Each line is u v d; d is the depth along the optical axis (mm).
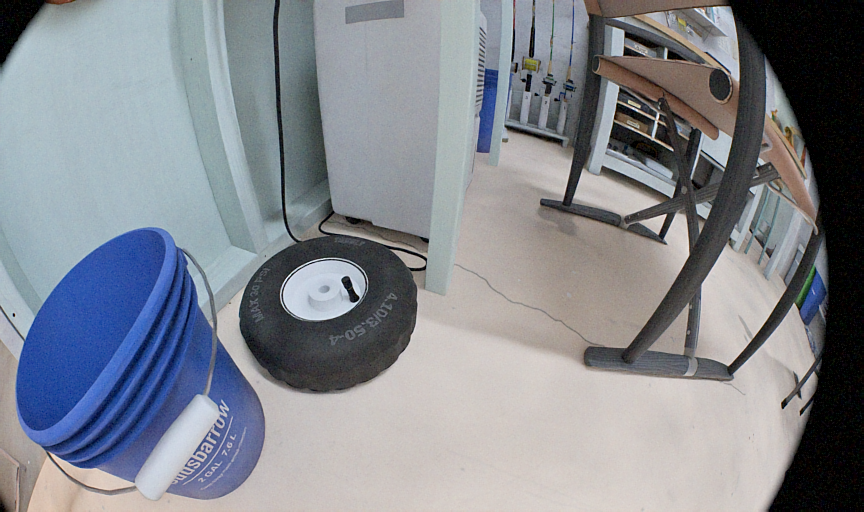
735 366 213
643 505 164
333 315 367
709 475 129
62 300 149
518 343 382
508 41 603
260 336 305
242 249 507
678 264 522
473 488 242
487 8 1054
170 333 145
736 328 314
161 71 235
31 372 83
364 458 275
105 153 216
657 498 160
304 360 286
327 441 289
